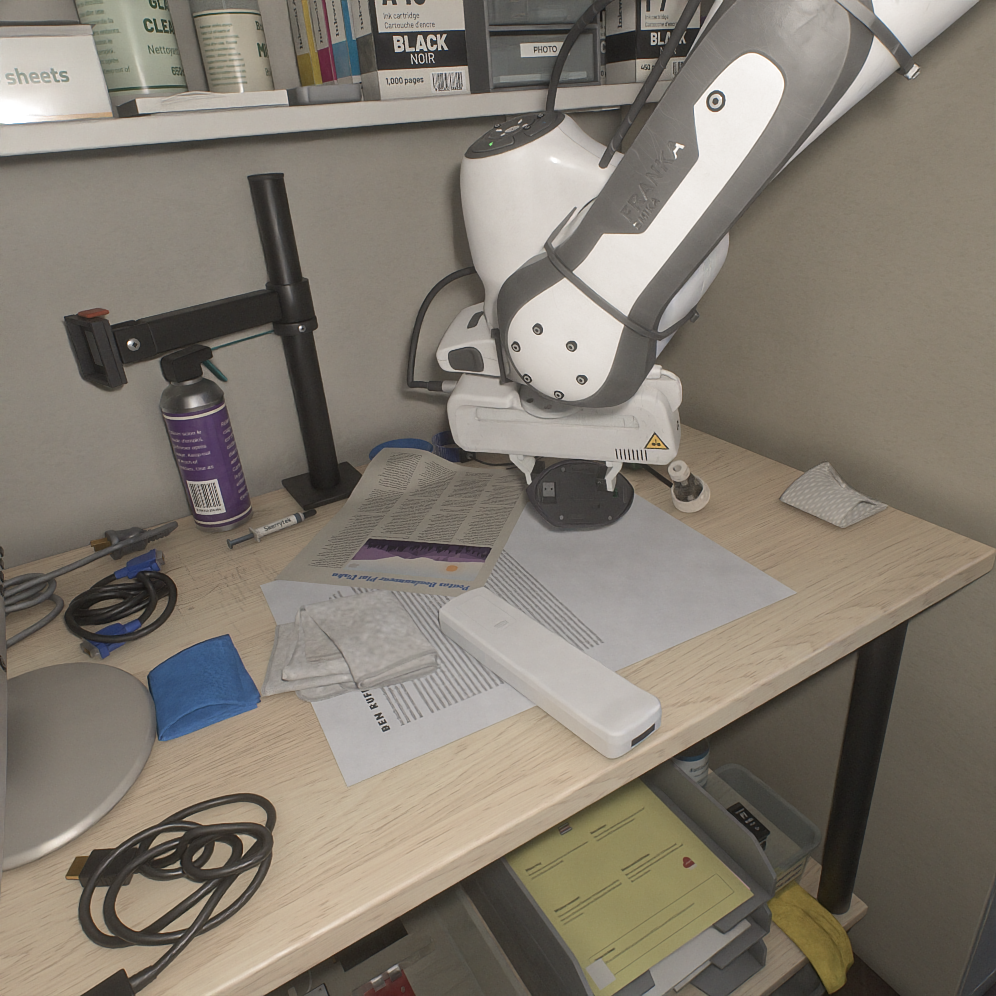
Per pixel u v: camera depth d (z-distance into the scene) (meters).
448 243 0.983
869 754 0.843
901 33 0.297
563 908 0.860
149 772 0.545
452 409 0.655
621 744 0.511
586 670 0.569
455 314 1.025
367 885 0.452
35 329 0.780
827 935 0.938
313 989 0.904
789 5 0.289
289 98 0.627
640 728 0.517
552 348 0.422
